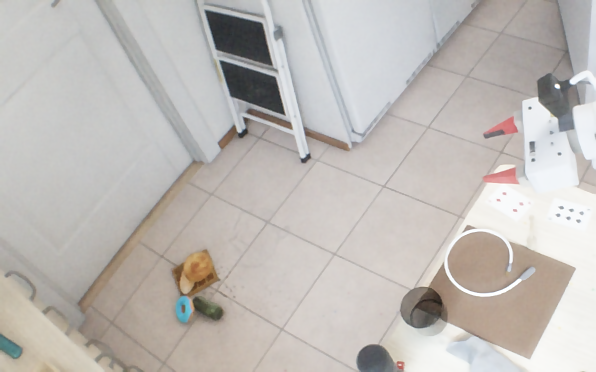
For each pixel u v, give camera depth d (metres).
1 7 1.438
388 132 2.474
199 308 2.029
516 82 2.578
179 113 2.211
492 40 2.752
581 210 1.286
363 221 2.235
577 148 0.817
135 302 2.116
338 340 1.974
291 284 2.109
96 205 2.080
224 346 1.989
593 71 2.034
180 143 2.377
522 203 1.309
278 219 2.275
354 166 2.388
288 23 1.939
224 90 2.339
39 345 1.134
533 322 1.150
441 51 2.736
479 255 1.242
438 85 2.607
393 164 2.375
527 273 1.198
